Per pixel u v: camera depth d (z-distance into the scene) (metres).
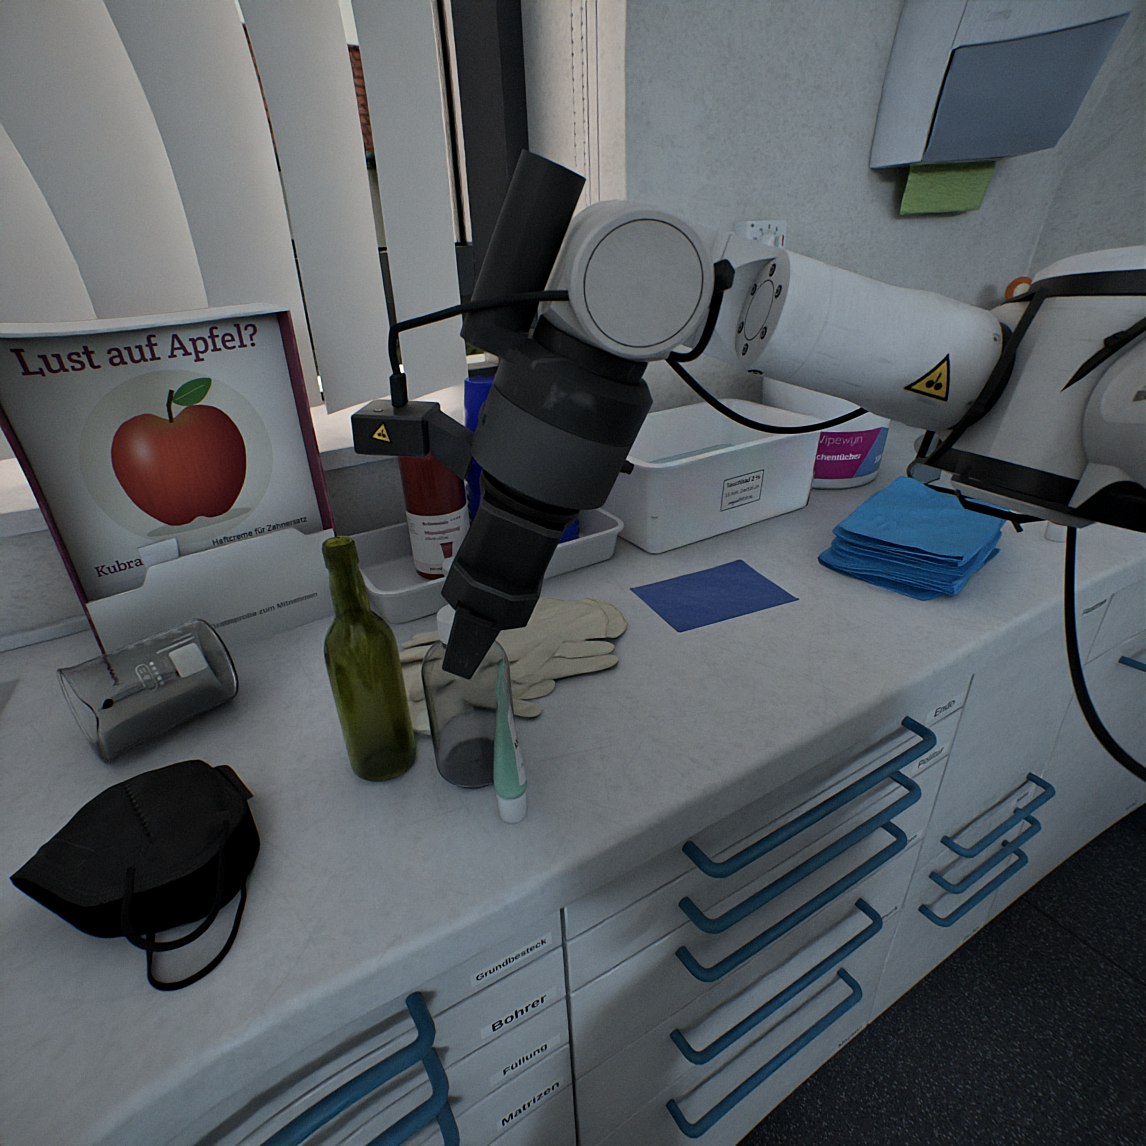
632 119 0.833
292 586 0.693
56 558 0.695
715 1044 0.645
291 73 0.703
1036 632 0.699
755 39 0.878
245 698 0.606
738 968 0.685
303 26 0.708
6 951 0.402
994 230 1.280
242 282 0.752
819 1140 1.012
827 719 0.548
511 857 0.441
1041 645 0.776
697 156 0.899
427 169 0.823
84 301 0.707
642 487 0.796
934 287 1.253
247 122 0.719
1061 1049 1.128
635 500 0.818
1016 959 1.235
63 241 0.685
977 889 1.029
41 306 0.681
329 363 0.817
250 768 0.525
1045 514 0.359
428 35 0.778
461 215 1.021
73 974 0.384
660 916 0.558
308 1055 0.407
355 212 0.805
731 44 0.863
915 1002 1.170
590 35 0.841
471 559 0.394
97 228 0.667
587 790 0.490
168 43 0.655
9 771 0.532
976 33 0.933
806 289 0.342
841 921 0.779
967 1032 1.133
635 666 0.624
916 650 0.628
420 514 0.749
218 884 0.385
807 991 0.812
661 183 0.888
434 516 0.748
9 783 0.521
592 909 0.503
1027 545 0.811
